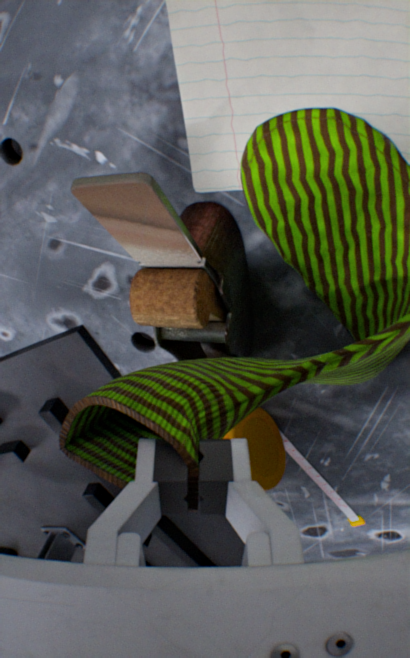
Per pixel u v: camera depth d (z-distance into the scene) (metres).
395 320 0.212
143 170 0.220
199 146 0.203
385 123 0.175
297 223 0.207
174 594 0.096
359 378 0.219
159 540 0.426
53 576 0.099
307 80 0.174
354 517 0.336
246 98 0.186
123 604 0.094
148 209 0.147
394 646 0.082
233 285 0.212
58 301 0.286
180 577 0.101
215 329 0.212
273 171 0.195
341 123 0.175
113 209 0.149
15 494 0.461
